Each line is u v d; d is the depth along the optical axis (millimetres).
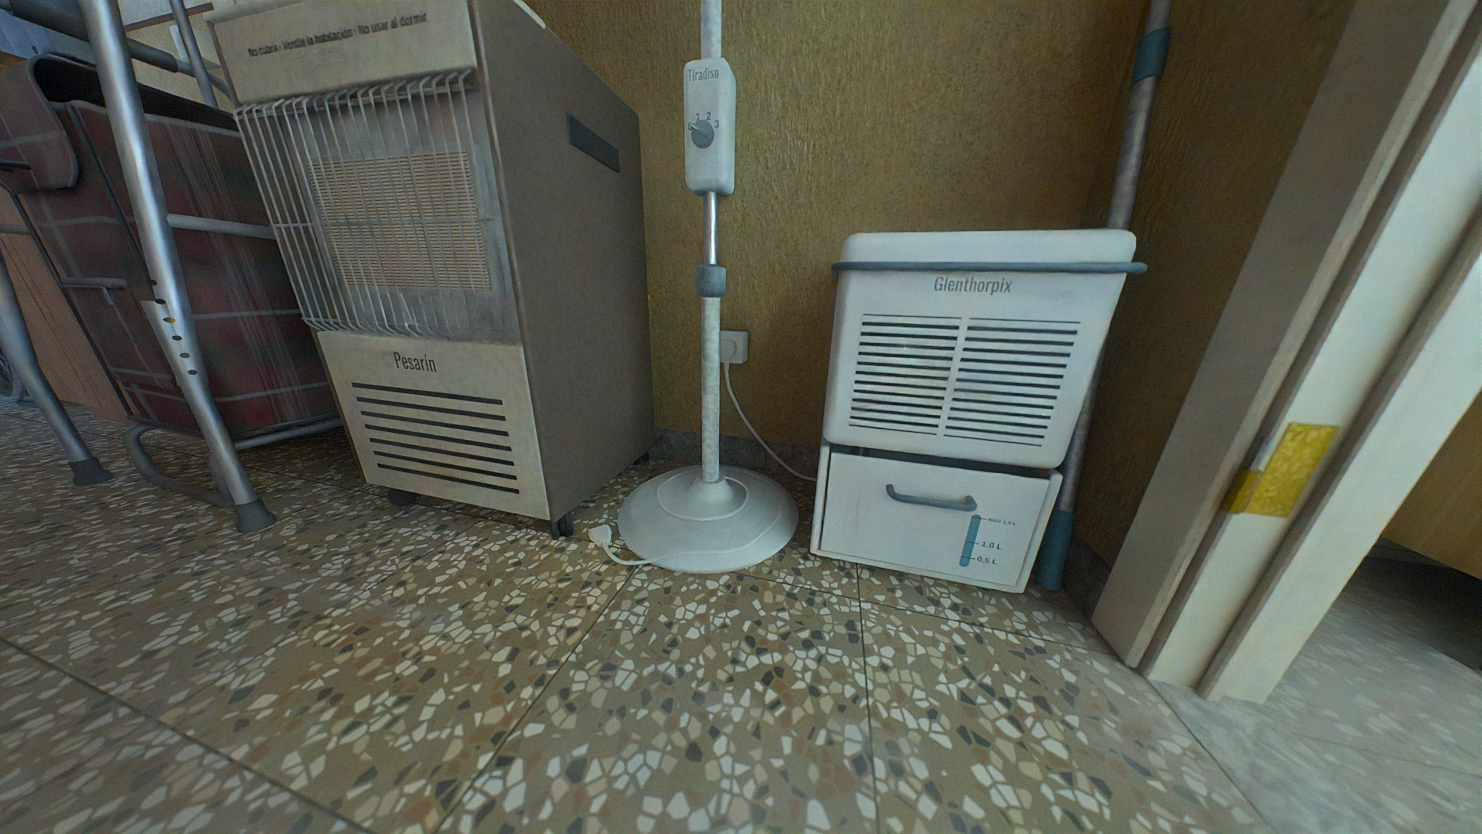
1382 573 565
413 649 395
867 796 288
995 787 296
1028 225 593
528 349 452
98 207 510
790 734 328
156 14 913
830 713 346
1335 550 312
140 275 533
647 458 850
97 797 274
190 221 495
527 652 396
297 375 677
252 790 280
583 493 586
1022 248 374
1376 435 276
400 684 359
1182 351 387
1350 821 282
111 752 300
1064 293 376
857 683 375
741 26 613
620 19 655
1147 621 382
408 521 616
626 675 375
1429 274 252
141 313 548
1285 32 323
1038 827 274
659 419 886
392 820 267
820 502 520
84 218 526
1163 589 368
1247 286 320
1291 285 289
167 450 850
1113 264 350
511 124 397
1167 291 412
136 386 634
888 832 269
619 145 584
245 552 531
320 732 318
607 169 562
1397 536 479
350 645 397
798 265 701
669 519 595
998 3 527
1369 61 258
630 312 666
